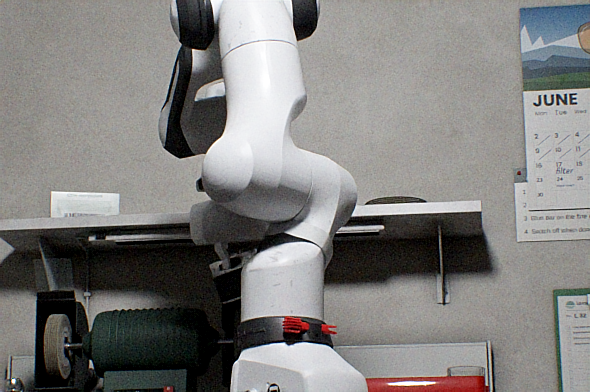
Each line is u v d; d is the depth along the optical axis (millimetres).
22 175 3327
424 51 3284
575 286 3129
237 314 2899
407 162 3232
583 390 3069
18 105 3366
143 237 3084
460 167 3215
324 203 2198
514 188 3191
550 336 3111
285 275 2130
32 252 3277
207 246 3241
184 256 3242
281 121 2178
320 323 2114
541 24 3262
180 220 3052
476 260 3165
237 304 2978
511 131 3220
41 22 3406
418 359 3090
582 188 3168
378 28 3309
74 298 2957
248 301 2144
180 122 2698
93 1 3403
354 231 3038
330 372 2043
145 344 2885
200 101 2740
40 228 3083
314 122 3277
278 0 2286
